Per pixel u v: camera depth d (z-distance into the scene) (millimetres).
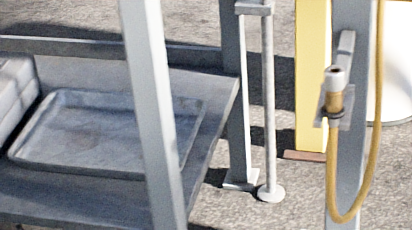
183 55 1469
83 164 1189
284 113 1832
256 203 1568
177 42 2167
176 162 1030
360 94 1114
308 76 1562
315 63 1538
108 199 1162
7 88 1277
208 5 2351
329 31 1524
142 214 1128
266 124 1465
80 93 1373
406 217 1497
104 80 1457
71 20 2337
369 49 1065
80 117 1354
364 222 1495
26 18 2375
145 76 917
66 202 1163
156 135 971
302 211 1537
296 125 1648
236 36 1388
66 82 1462
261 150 1716
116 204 1151
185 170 1208
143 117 958
